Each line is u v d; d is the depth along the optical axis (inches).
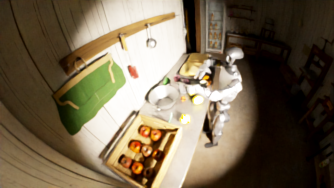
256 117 67.00
